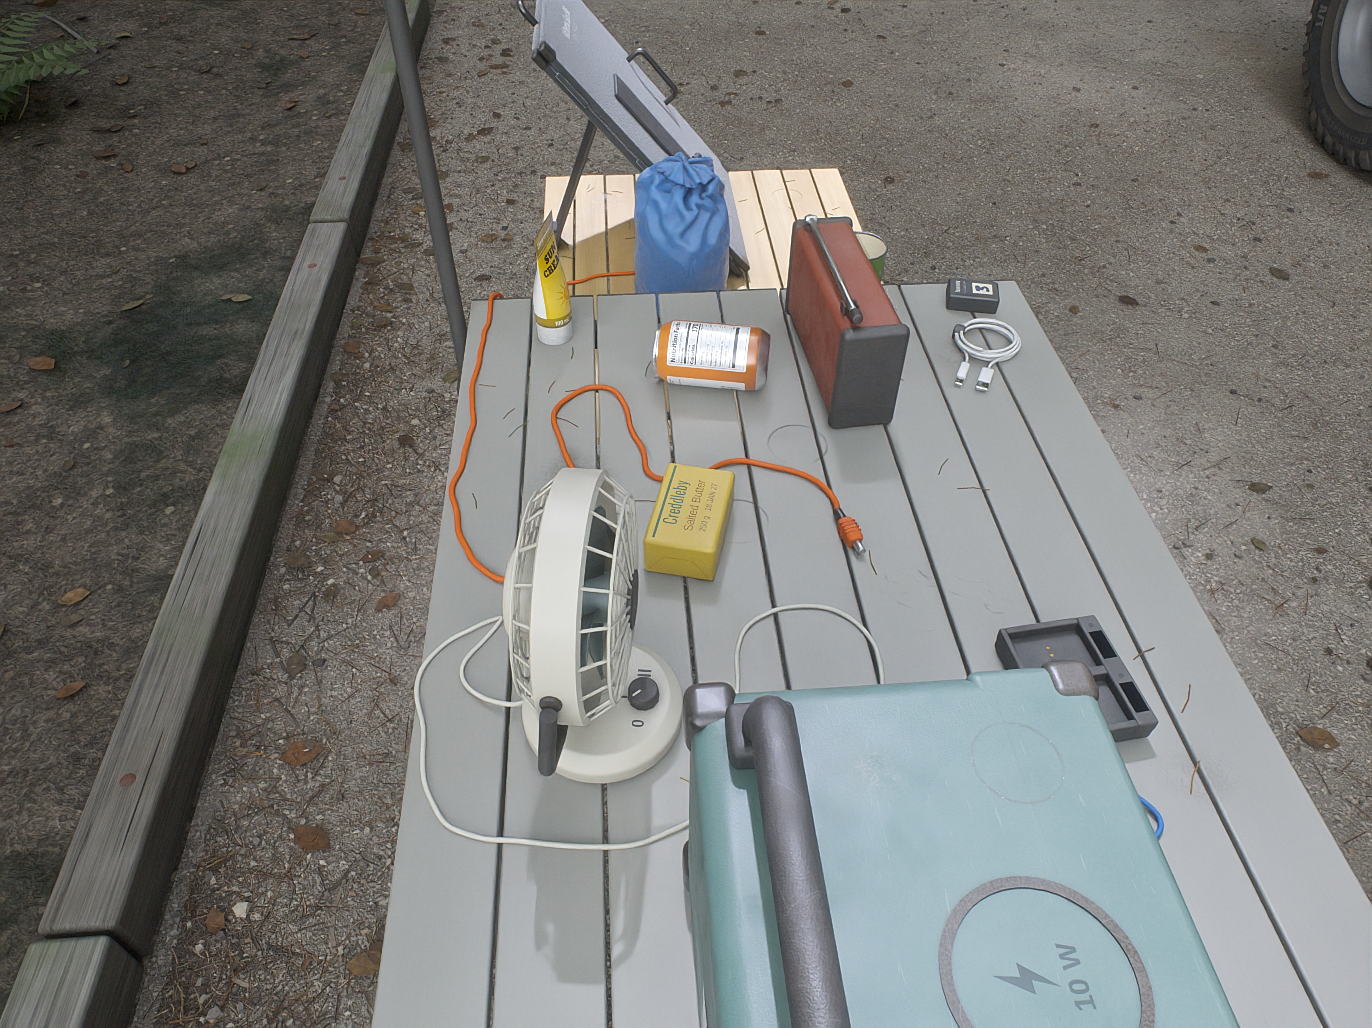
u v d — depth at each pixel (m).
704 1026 0.500
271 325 2.132
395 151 2.950
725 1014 0.392
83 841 1.299
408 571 1.775
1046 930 0.410
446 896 0.634
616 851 0.656
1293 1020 0.586
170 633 1.542
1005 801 0.451
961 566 0.839
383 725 1.548
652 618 0.796
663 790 0.688
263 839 1.413
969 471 0.923
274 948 1.305
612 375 1.022
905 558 0.845
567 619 0.547
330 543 1.817
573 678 0.557
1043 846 0.436
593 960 0.607
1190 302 2.416
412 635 1.670
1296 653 1.665
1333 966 0.608
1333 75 2.927
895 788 0.456
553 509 0.568
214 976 1.280
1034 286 2.460
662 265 1.362
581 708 0.580
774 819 0.387
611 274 1.629
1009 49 3.572
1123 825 0.444
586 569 0.611
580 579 0.549
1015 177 2.871
